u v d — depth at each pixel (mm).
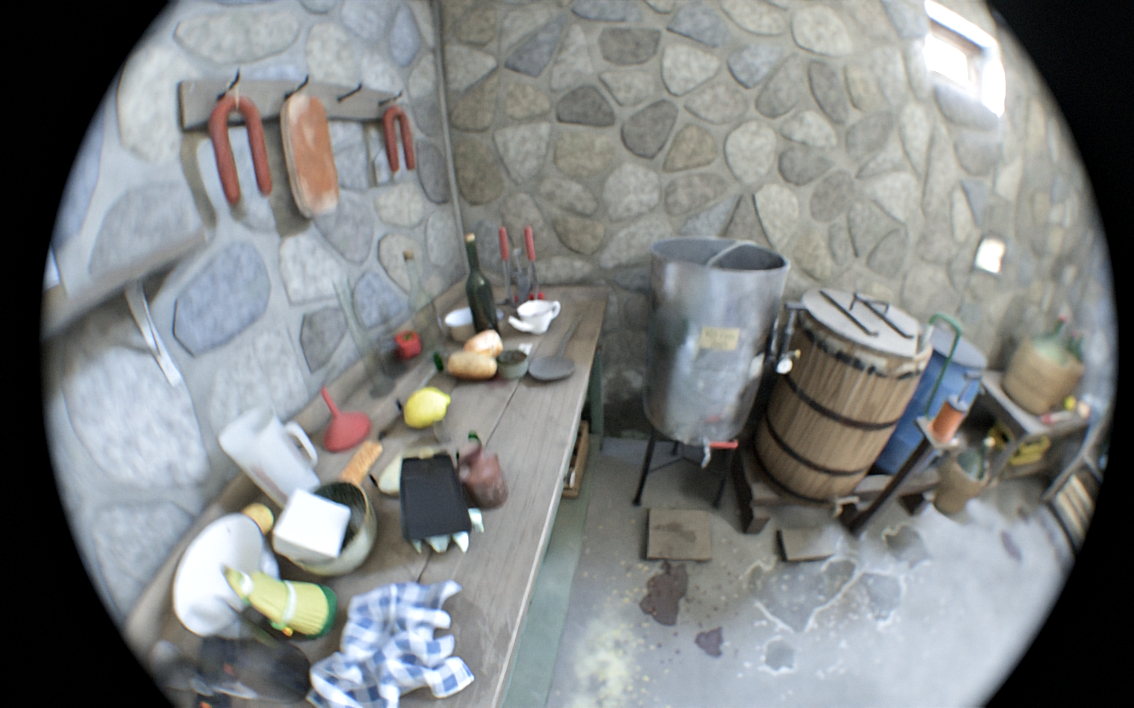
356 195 686
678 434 980
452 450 550
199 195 287
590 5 700
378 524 406
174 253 192
